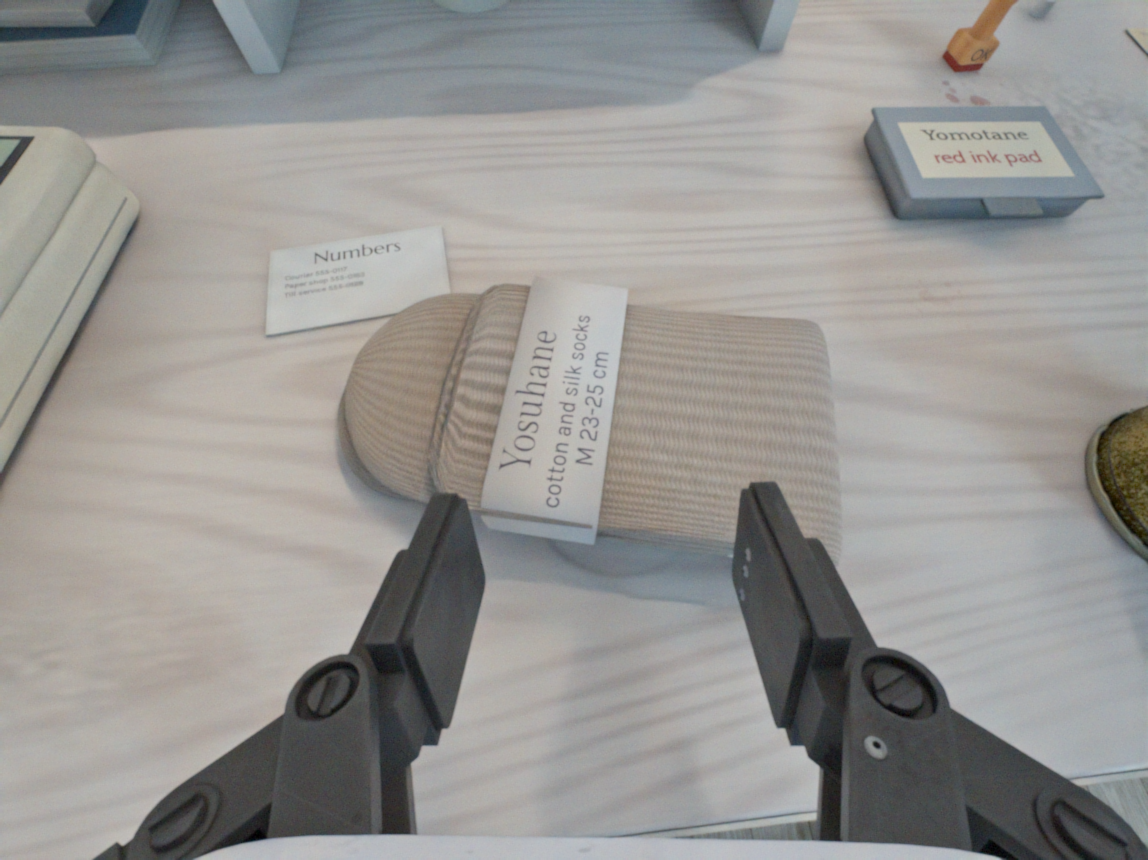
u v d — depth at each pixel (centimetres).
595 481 14.2
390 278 21.0
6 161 17.7
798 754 14.0
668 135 25.3
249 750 7.4
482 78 27.1
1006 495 17.4
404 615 8.3
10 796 13.4
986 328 20.4
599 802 13.5
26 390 17.3
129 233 22.1
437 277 21.0
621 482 14.3
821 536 13.9
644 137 25.2
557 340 16.2
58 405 18.4
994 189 21.8
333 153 24.4
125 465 17.5
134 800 13.4
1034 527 16.9
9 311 16.9
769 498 10.1
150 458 17.6
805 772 13.9
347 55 27.9
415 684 8.6
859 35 29.3
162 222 22.4
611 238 22.3
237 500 17.0
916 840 5.5
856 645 8.0
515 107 26.1
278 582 15.9
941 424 18.5
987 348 20.0
